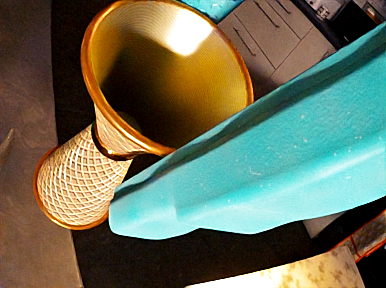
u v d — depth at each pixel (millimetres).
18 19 425
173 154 63
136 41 92
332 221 1845
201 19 91
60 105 1629
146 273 1291
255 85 2463
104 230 1321
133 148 85
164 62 100
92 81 66
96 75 83
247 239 1726
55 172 135
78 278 254
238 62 91
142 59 99
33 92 358
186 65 99
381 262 1682
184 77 101
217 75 95
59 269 250
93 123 106
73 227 156
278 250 1794
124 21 83
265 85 2384
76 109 1674
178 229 75
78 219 152
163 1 85
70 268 256
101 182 123
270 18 2390
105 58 86
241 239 1704
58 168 133
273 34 2357
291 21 2228
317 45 2044
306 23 2122
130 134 66
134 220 72
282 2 2302
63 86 1727
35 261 242
